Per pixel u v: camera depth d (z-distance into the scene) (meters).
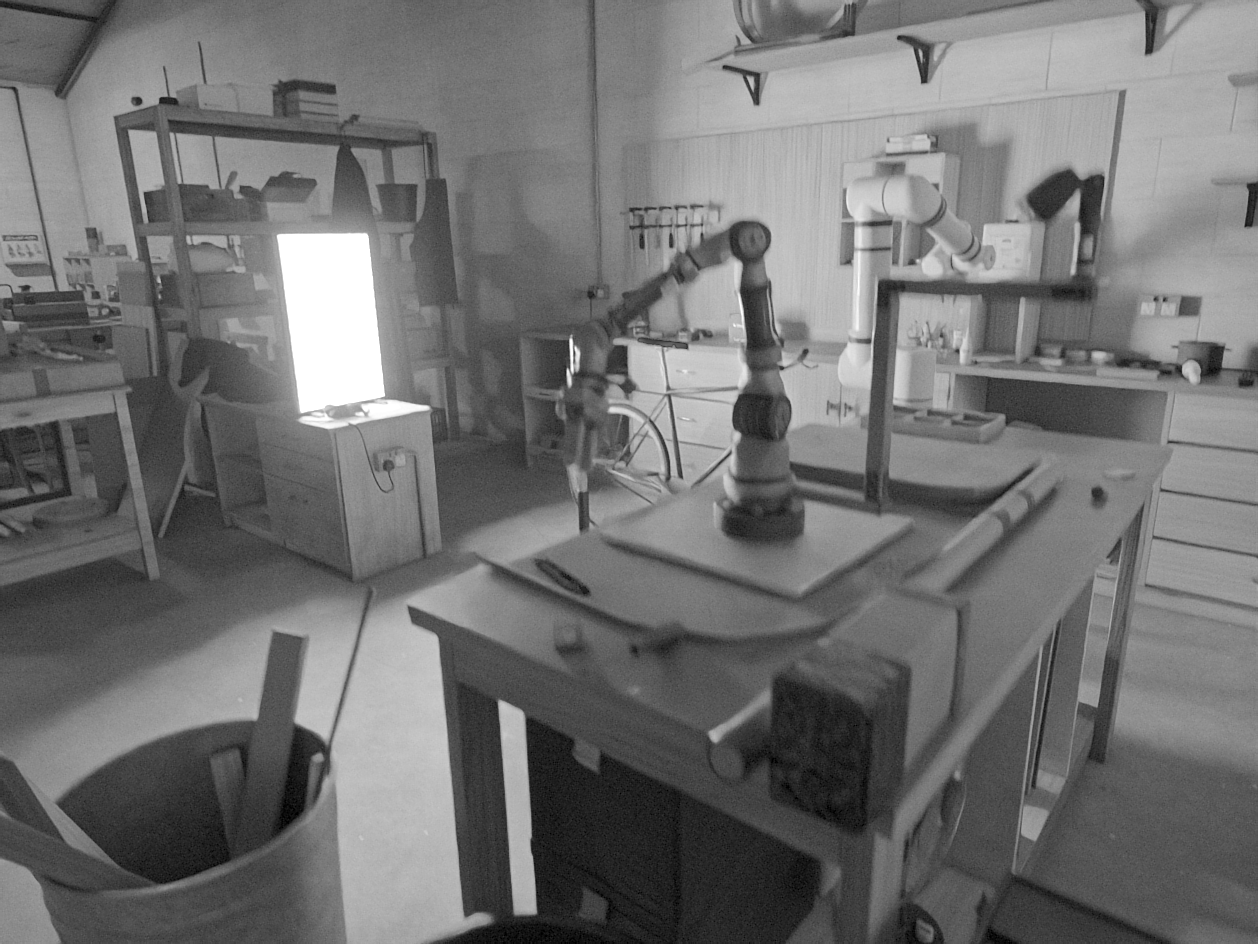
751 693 1.025
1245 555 3.009
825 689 0.763
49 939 1.796
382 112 6.298
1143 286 3.423
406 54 5.982
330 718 2.613
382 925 1.817
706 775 1.004
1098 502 1.717
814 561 1.392
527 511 4.570
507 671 1.218
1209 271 3.271
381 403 3.898
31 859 1.096
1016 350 3.524
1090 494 1.770
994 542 1.458
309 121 4.958
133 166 4.742
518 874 1.955
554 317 5.619
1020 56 3.522
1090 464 1.996
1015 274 3.530
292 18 6.763
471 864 1.411
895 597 0.957
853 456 1.919
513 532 4.246
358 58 6.338
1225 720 2.512
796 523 1.502
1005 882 0.930
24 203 9.919
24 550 3.405
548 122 5.271
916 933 1.567
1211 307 3.293
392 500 3.744
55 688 2.822
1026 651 1.162
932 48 3.735
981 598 1.278
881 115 3.944
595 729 1.119
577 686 1.076
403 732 2.531
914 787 0.846
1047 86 3.483
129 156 4.718
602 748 1.118
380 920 1.830
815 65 4.093
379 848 2.048
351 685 2.805
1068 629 1.987
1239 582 3.032
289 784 1.617
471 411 6.412
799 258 4.356
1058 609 1.294
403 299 5.656
